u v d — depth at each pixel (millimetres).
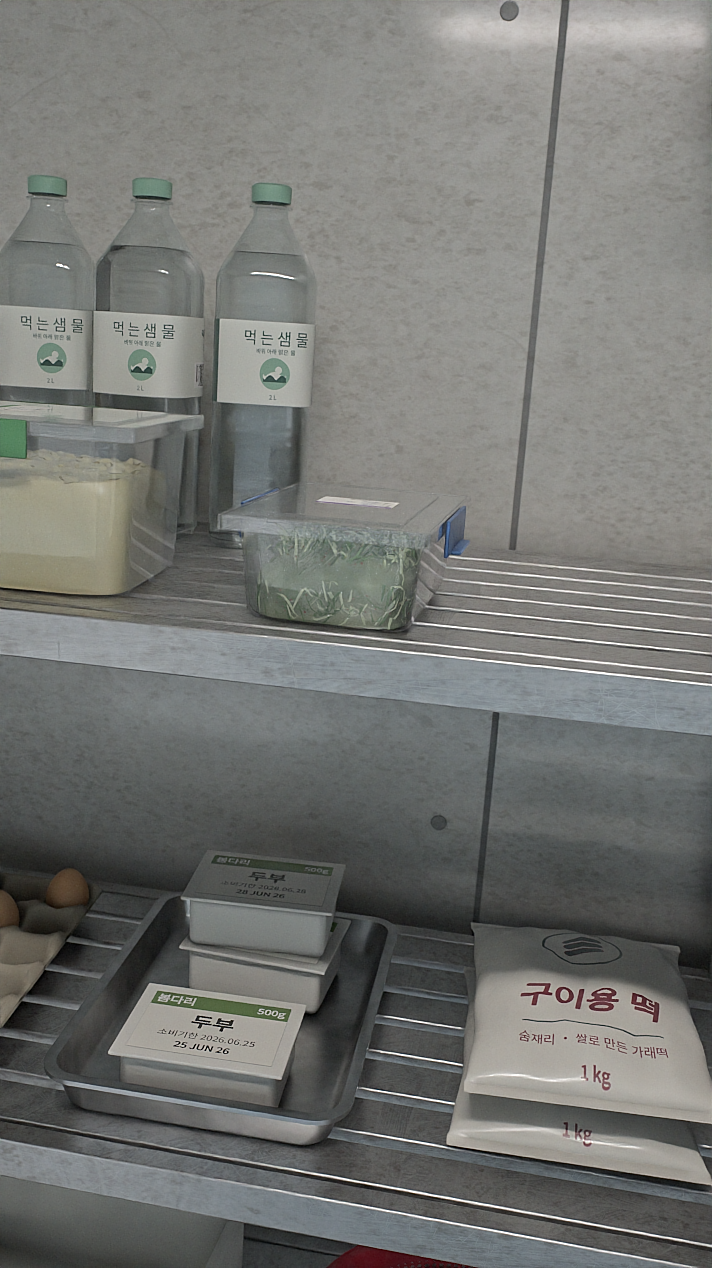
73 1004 1077
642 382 1113
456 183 1102
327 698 1246
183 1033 941
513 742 1220
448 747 1234
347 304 1146
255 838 1300
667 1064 898
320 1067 998
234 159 1134
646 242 1083
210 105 1126
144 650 773
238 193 1140
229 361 1000
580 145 1074
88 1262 1292
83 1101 917
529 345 1123
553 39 1058
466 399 1147
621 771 1206
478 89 1079
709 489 1124
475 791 1240
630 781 1206
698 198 1067
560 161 1081
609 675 720
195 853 1318
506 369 1133
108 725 1301
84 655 782
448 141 1094
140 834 1325
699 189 1065
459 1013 1096
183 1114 903
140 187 1008
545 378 1128
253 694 1260
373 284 1137
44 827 1346
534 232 1099
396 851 1273
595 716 728
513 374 1133
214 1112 896
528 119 1077
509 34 1063
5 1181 1295
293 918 1058
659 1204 864
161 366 1014
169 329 1008
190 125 1134
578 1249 819
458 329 1132
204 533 1125
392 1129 928
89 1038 987
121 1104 911
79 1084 897
